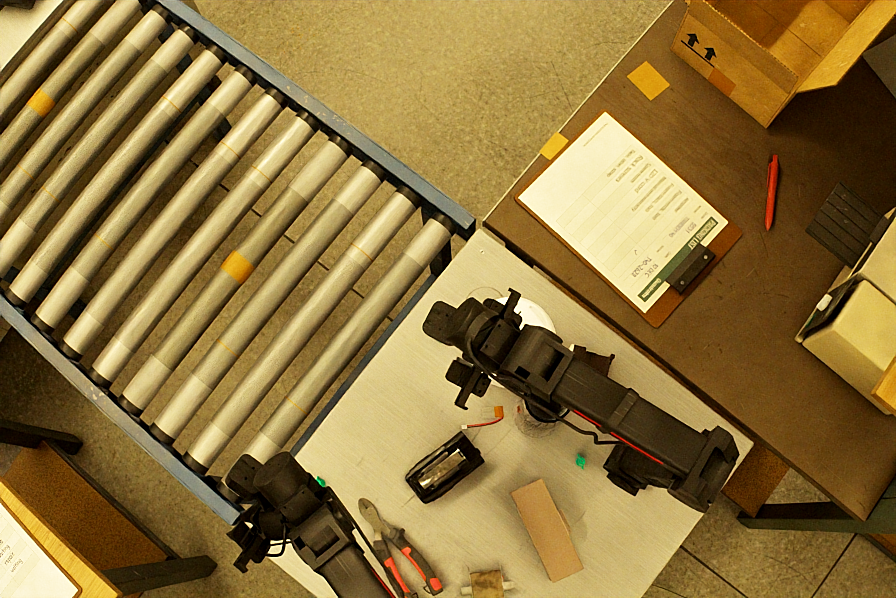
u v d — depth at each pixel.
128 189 2.469
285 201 1.597
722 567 2.447
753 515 2.278
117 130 1.618
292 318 1.582
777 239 1.637
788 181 1.651
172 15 1.709
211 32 1.634
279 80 1.630
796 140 1.661
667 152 1.643
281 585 2.378
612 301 1.607
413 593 1.536
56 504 2.113
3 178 1.851
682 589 2.435
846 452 1.602
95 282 2.435
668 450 1.141
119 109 1.601
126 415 1.548
